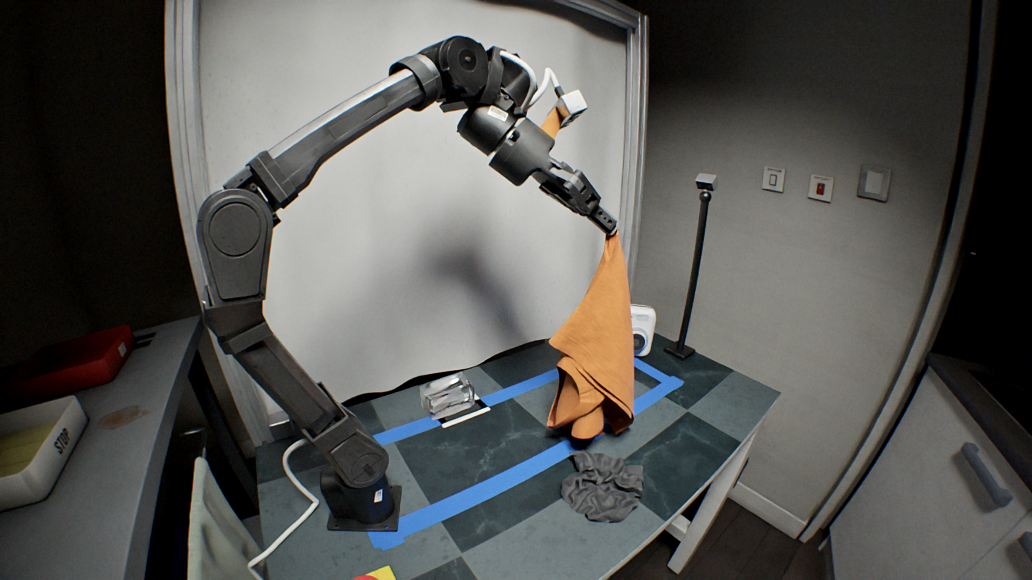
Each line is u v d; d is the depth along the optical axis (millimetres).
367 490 390
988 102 383
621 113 835
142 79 722
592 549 395
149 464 290
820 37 651
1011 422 330
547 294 879
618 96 815
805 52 701
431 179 622
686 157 1136
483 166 683
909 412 653
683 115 1096
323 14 417
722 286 1142
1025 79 1016
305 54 432
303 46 425
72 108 601
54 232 651
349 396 675
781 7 700
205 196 386
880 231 679
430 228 655
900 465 622
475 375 771
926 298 636
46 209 609
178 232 972
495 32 592
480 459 548
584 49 711
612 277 462
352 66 481
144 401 386
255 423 518
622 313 474
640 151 843
